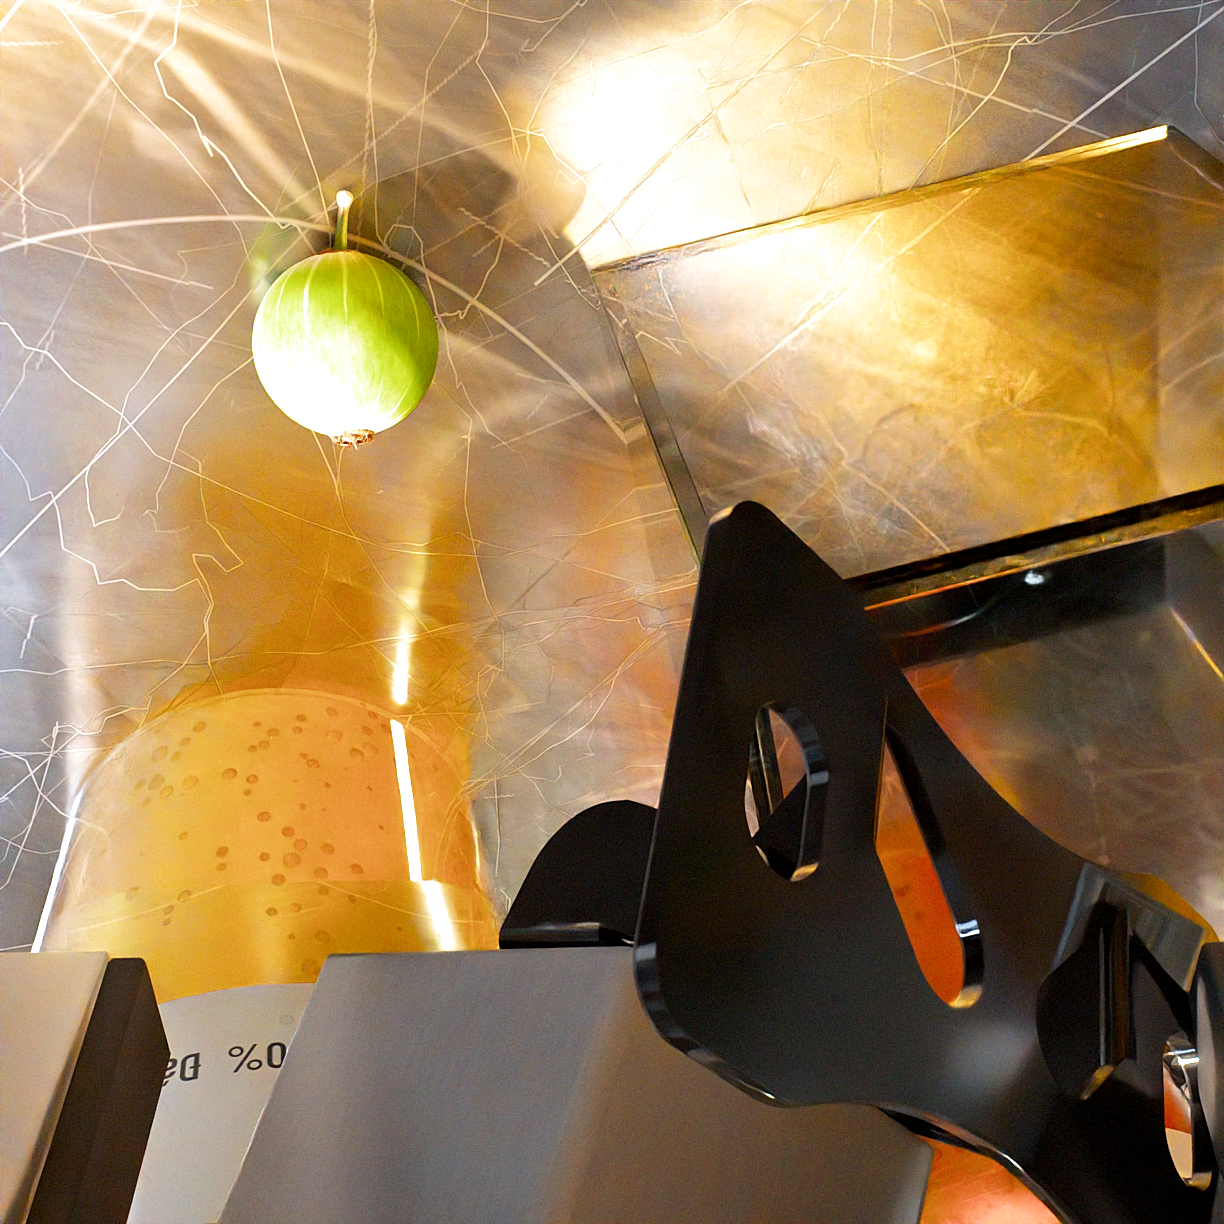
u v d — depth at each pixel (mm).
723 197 211
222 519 226
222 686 242
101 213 200
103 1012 86
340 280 194
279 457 222
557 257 212
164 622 234
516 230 209
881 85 206
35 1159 78
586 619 245
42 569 226
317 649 241
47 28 187
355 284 194
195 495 223
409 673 246
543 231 210
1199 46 210
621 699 255
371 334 193
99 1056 84
